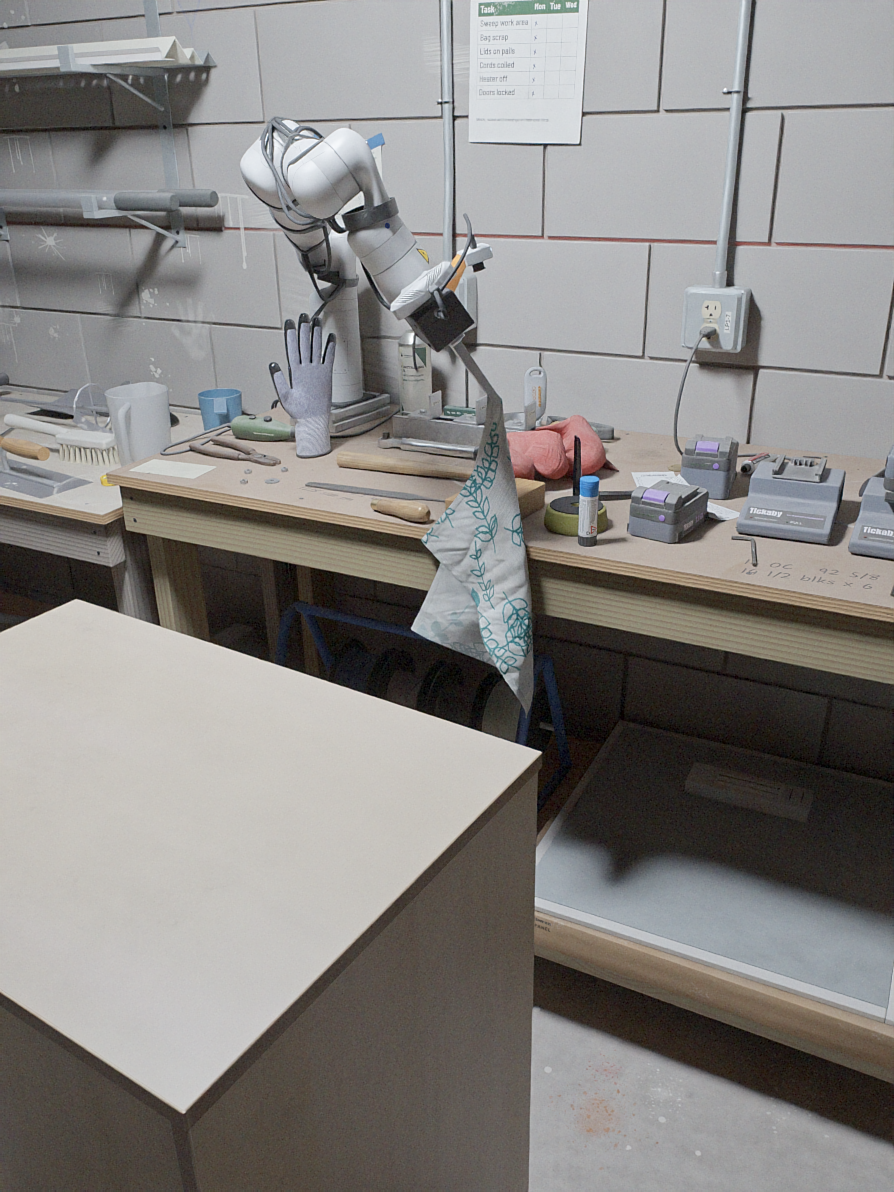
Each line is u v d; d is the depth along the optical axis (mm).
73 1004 709
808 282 1672
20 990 722
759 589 1262
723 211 1668
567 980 1830
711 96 1633
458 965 933
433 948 882
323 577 2297
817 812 1837
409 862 840
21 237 2454
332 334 1761
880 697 1884
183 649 1197
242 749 1000
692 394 1832
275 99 1998
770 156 1626
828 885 1660
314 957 746
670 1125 1560
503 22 1737
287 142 1297
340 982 761
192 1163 655
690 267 1750
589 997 1793
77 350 2511
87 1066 707
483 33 1760
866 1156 1507
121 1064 663
